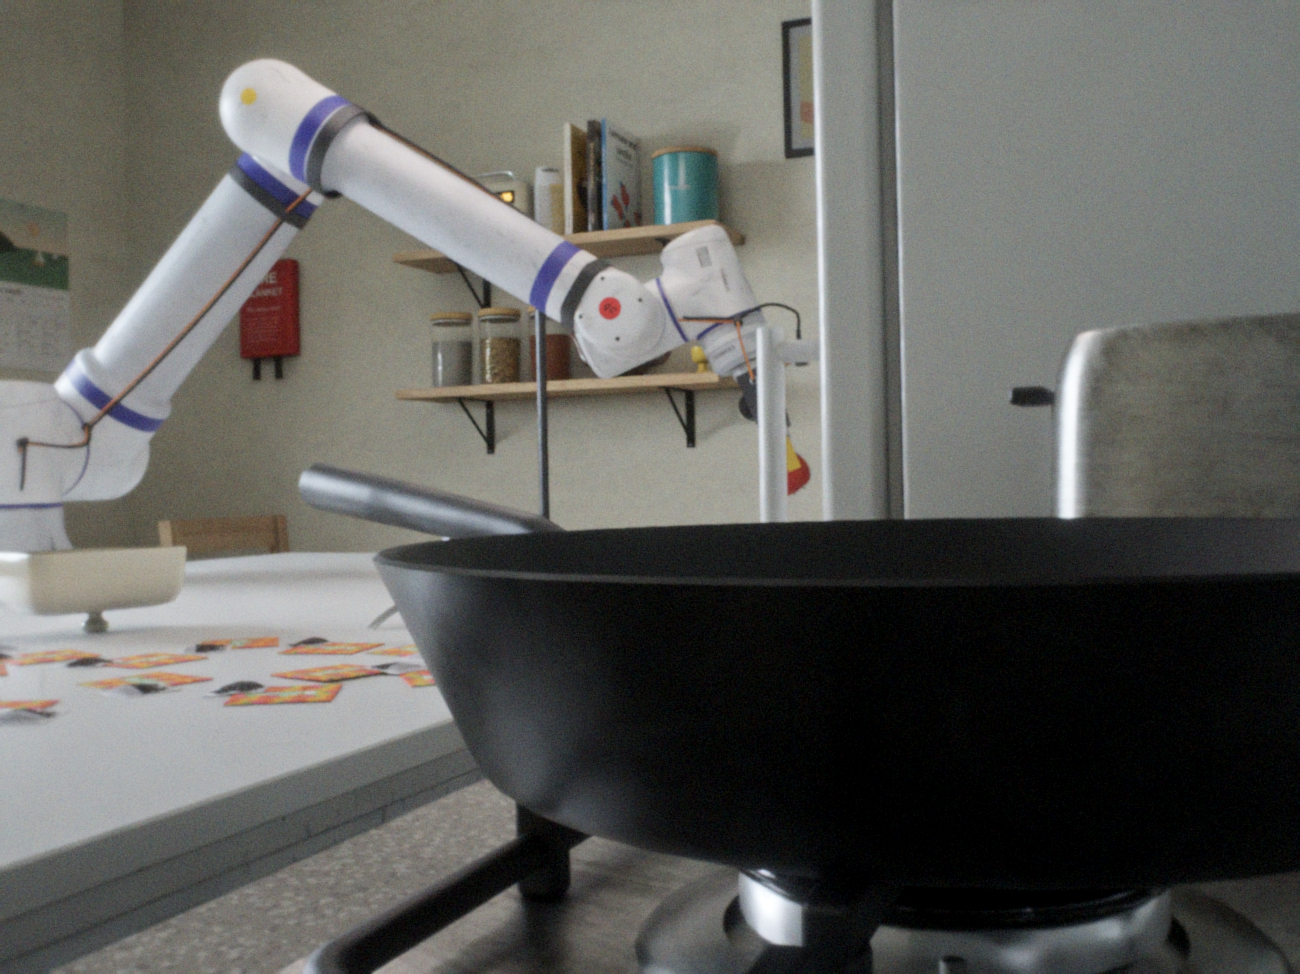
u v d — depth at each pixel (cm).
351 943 24.7
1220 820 18.0
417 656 92.2
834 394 97.9
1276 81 86.1
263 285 331.7
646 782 20.0
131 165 353.4
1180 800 17.8
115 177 350.7
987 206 93.4
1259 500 64.9
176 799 51.9
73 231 336.8
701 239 177.0
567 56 302.6
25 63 323.1
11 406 174.3
